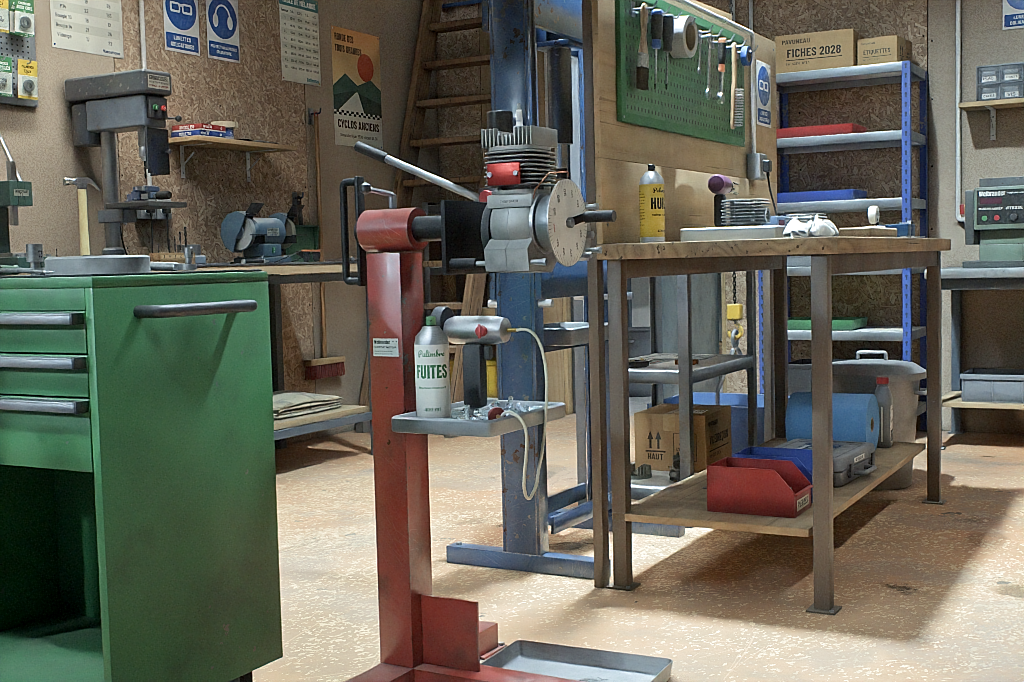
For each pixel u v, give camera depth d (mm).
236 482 2213
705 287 6150
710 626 2858
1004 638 2714
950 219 5758
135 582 2005
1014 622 2828
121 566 1978
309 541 3849
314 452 5683
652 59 3365
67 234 4781
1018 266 5179
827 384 2901
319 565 3537
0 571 2486
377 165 6577
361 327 6469
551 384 6862
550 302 3324
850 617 2900
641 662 2541
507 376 3385
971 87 5670
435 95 7068
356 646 2777
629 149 3277
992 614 2894
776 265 4314
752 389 4463
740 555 3526
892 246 3353
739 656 2639
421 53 6738
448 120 7065
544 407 2347
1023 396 5221
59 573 2614
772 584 3207
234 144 5329
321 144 6156
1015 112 5586
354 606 3103
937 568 3325
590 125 3130
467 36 6962
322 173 6166
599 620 2928
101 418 1939
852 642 2714
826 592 2939
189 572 2112
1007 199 5291
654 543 3701
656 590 3179
